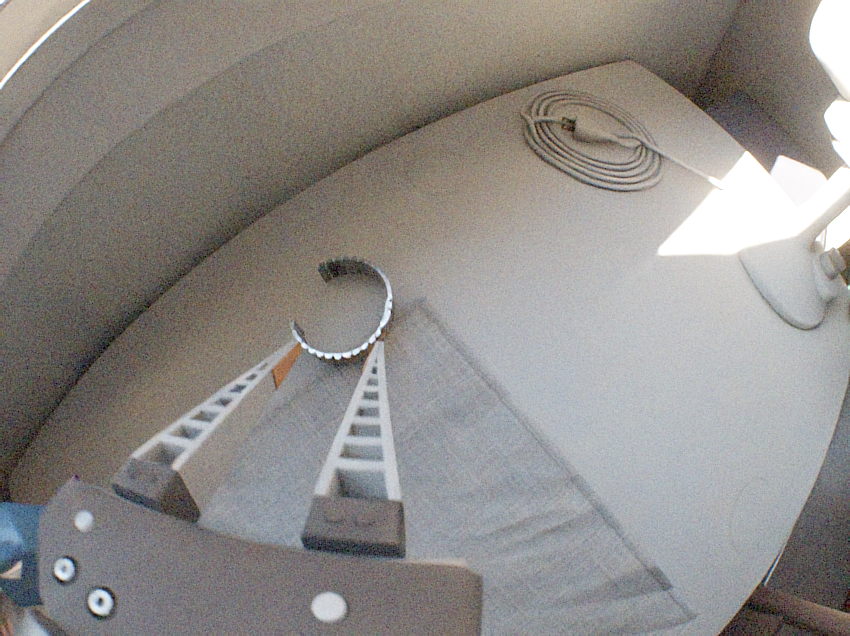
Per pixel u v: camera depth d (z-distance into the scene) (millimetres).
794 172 393
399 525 65
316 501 69
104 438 200
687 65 516
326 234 254
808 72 304
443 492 190
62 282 167
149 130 152
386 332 216
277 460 197
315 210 263
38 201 106
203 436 88
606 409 203
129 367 221
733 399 198
